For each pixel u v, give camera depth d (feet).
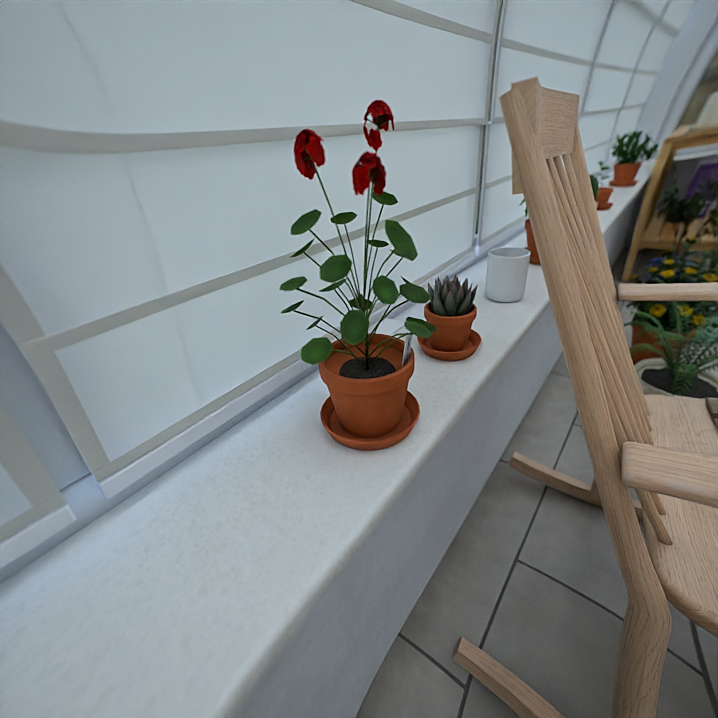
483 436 3.401
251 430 1.701
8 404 1.089
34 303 1.022
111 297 1.157
